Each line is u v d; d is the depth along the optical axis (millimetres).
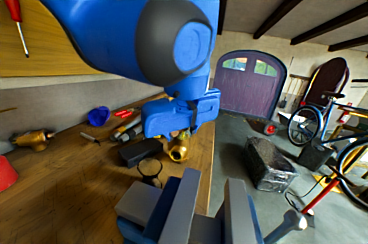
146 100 1145
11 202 199
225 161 1759
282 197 1194
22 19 283
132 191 182
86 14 105
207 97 280
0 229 157
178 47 93
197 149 504
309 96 3163
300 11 1769
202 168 402
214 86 4396
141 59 88
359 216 975
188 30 91
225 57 3906
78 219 203
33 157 321
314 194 1233
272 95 3920
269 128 2695
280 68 3533
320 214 1003
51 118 443
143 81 117
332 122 3375
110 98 772
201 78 194
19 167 278
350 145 967
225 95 4417
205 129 692
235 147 2148
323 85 2666
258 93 4048
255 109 4285
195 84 196
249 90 4103
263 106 4159
